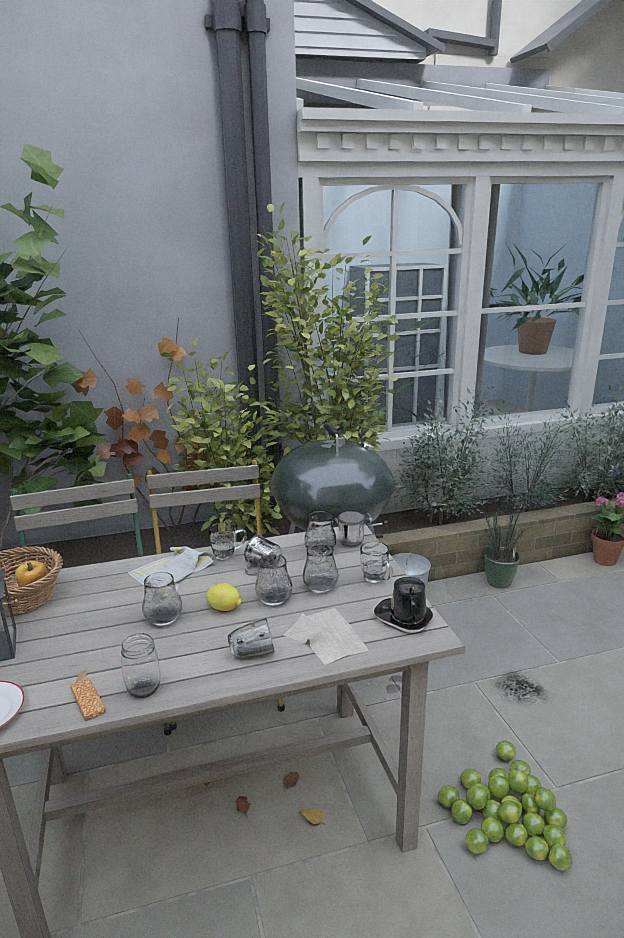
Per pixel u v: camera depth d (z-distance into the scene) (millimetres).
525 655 2605
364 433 2937
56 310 2451
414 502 3435
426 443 3209
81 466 2591
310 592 1748
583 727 2233
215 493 2407
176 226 2614
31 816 1946
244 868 1776
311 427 2742
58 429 2542
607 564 3241
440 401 3011
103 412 2802
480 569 3212
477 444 3171
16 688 1384
